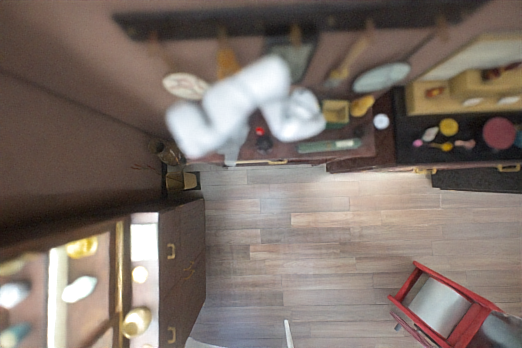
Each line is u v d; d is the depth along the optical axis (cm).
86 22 43.8
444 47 56.6
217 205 163.4
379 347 153.7
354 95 84.8
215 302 158.9
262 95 35.7
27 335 50.8
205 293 148.7
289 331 144.8
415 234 157.9
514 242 155.5
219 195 163.8
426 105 73.2
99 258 77.1
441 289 128.3
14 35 46.9
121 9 40.9
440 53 59.3
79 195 85.2
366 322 155.0
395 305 155.1
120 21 42.2
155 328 80.8
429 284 135.8
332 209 160.7
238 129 36.6
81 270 77.0
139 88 74.8
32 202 67.5
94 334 64.7
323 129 84.3
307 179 162.7
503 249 155.5
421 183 160.1
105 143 100.7
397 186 160.4
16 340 48.5
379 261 157.4
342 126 79.6
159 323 81.6
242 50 55.0
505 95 72.7
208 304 158.9
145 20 42.2
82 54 54.4
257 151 84.5
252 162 136.4
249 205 162.7
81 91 75.6
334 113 83.8
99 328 67.3
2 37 47.4
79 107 86.6
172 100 86.6
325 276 157.8
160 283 83.5
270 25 44.7
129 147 119.4
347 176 162.0
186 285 111.5
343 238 159.2
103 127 99.7
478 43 54.2
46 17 42.2
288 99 39.7
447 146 76.0
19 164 64.2
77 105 85.7
